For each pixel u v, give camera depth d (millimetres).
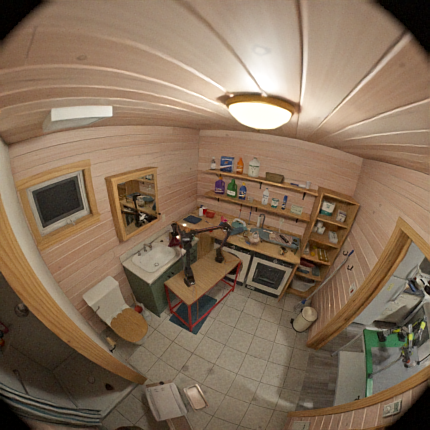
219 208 2957
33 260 458
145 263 1984
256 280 2382
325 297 1776
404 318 1119
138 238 2008
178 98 533
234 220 2612
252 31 116
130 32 106
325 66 149
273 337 1776
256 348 1650
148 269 1748
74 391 695
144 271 1728
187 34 133
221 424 766
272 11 68
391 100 123
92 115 461
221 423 777
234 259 2197
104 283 1529
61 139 844
